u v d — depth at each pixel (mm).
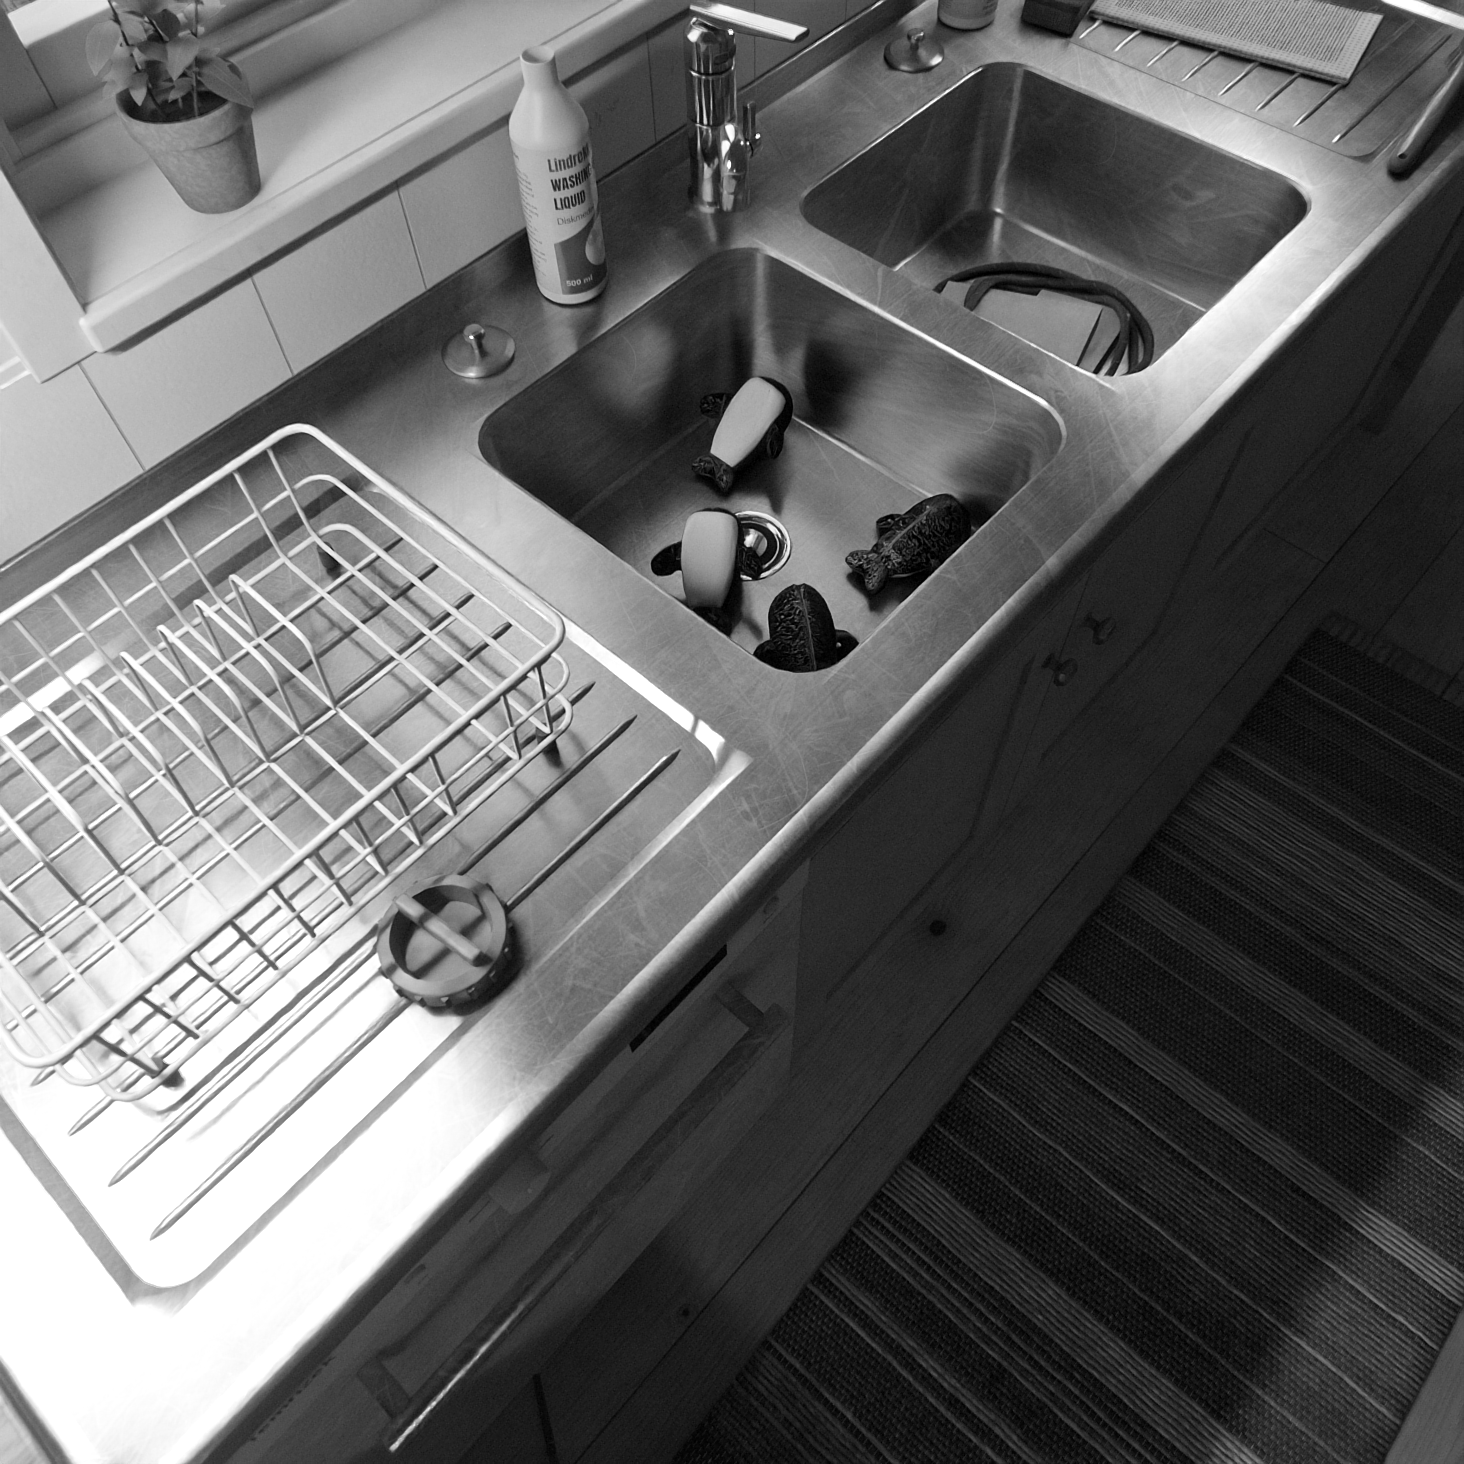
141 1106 748
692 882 813
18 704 903
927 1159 1572
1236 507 1627
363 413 1060
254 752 883
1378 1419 1405
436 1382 837
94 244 907
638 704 898
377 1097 747
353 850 839
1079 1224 1526
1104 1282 1489
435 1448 1183
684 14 1132
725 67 1084
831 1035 1668
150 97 864
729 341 1248
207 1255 701
